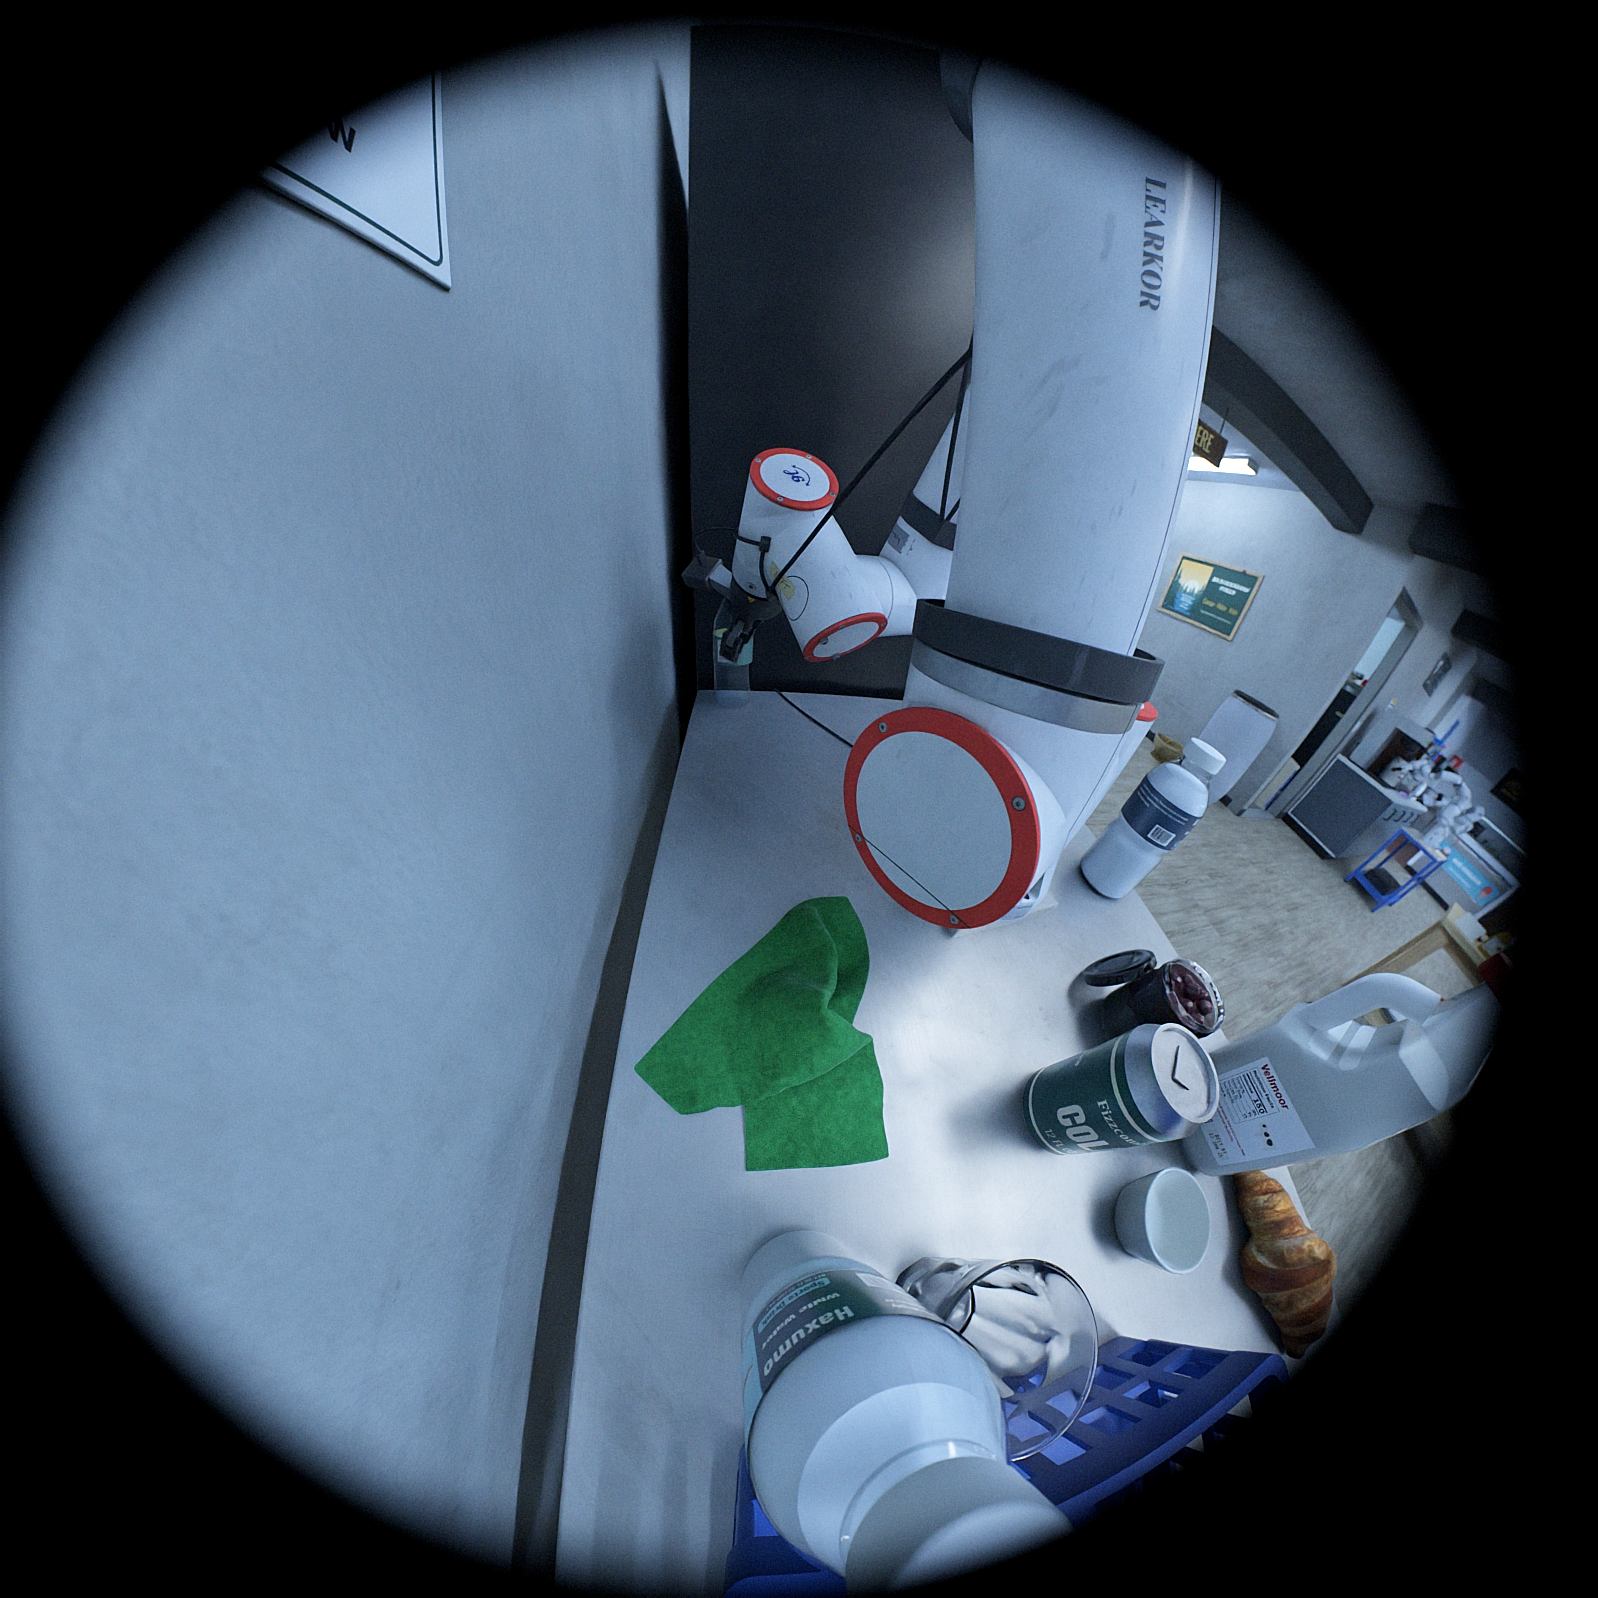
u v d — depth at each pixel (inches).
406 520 3.79
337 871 3.49
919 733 6.02
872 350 12.19
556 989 9.93
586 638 11.53
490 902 7.09
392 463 3.17
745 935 12.06
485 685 6.65
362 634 3.59
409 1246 2.91
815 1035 8.40
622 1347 3.65
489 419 4.69
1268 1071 3.50
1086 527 2.99
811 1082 8.08
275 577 2.18
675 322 14.94
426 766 5.21
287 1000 2.53
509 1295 4.45
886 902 13.04
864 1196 6.28
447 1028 5.31
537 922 9.11
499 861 7.49
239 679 2.05
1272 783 70.37
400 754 4.61
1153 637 100.32
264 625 2.21
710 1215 6.07
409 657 4.55
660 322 12.35
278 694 2.54
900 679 26.82
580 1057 11.13
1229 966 37.25
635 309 9.10
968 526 4.39
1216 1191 3.72
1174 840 9.47
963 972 10.76
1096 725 4.03
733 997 10.34
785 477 9.58
